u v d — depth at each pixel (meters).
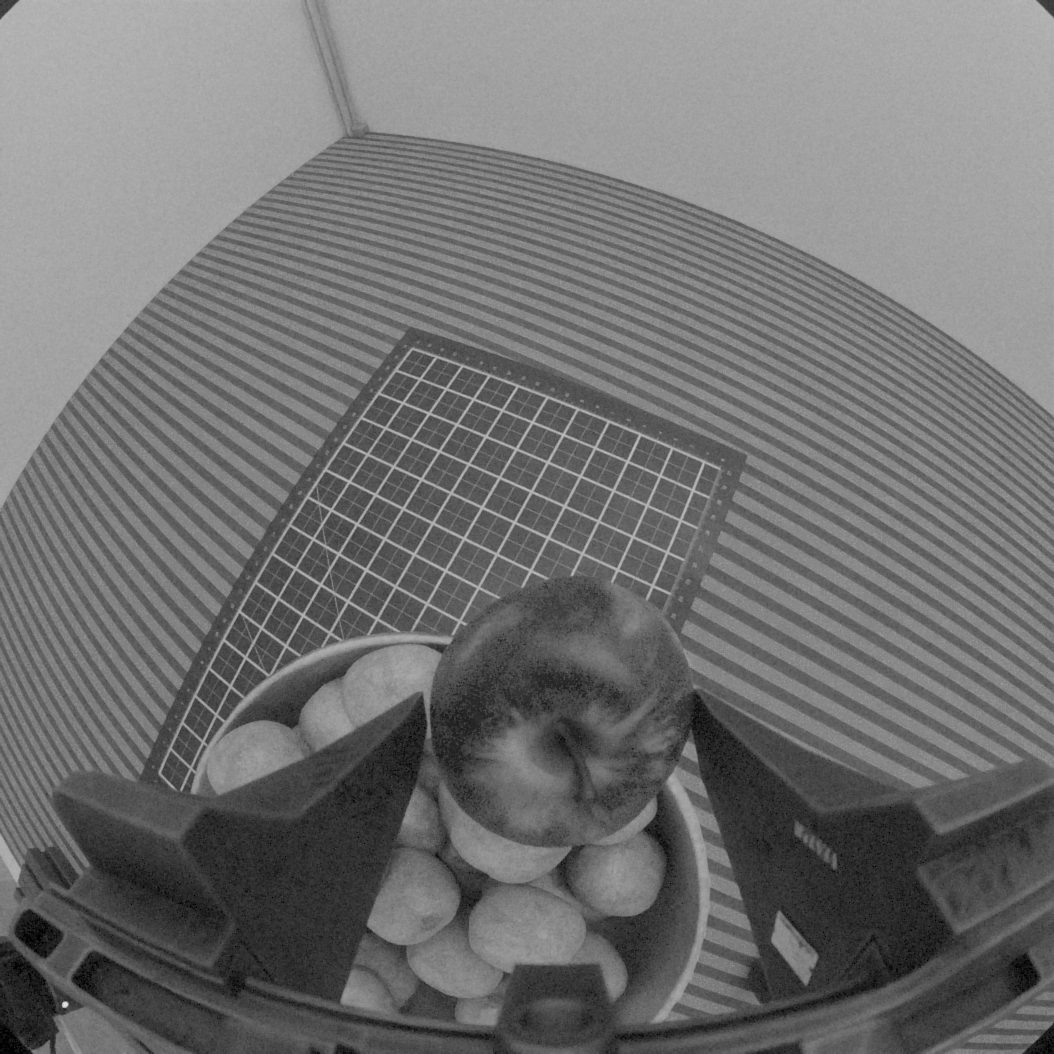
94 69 0.246
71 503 0.399
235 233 0.534
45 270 0.346
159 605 0.352
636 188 0.500
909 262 0.377
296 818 0.063
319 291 0.465
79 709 0.319
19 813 0.276
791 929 0.060
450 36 0.409
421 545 0.354
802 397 0.384
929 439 0.364
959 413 0.372
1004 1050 0.127
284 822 0.061
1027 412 0.369
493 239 0.474
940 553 0.326
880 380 0.388
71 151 0.291
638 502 0.356
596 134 0.465
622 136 0.452
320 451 0.389
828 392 0.385
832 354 0.400
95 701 0.322
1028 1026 0.131
